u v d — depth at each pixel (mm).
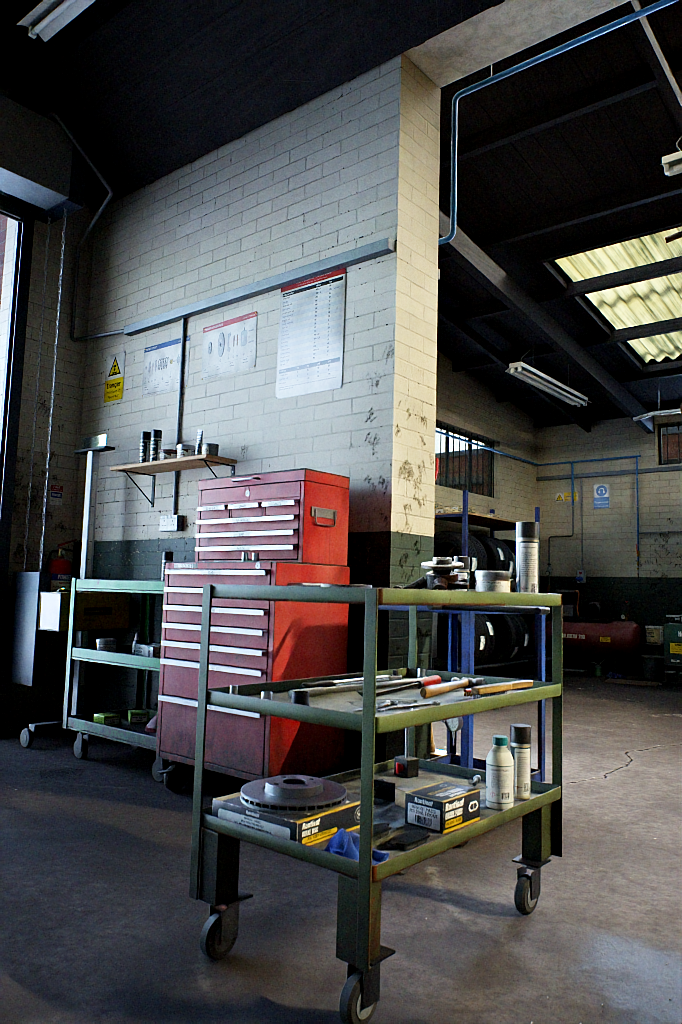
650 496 8977
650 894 2240
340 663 3178
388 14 3322
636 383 8446
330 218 3633
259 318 3881
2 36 4254
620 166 5031
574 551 9501
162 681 3276
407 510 3325
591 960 1821
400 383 3327
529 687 2248
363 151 3541
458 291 6889
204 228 4245
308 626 3037
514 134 4690
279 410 3723
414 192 3484
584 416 9477
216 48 3765
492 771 2023
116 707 4323
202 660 1850
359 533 3331
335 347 3524
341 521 3241
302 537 3052
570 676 8377
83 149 4497
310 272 3610
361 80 3594
